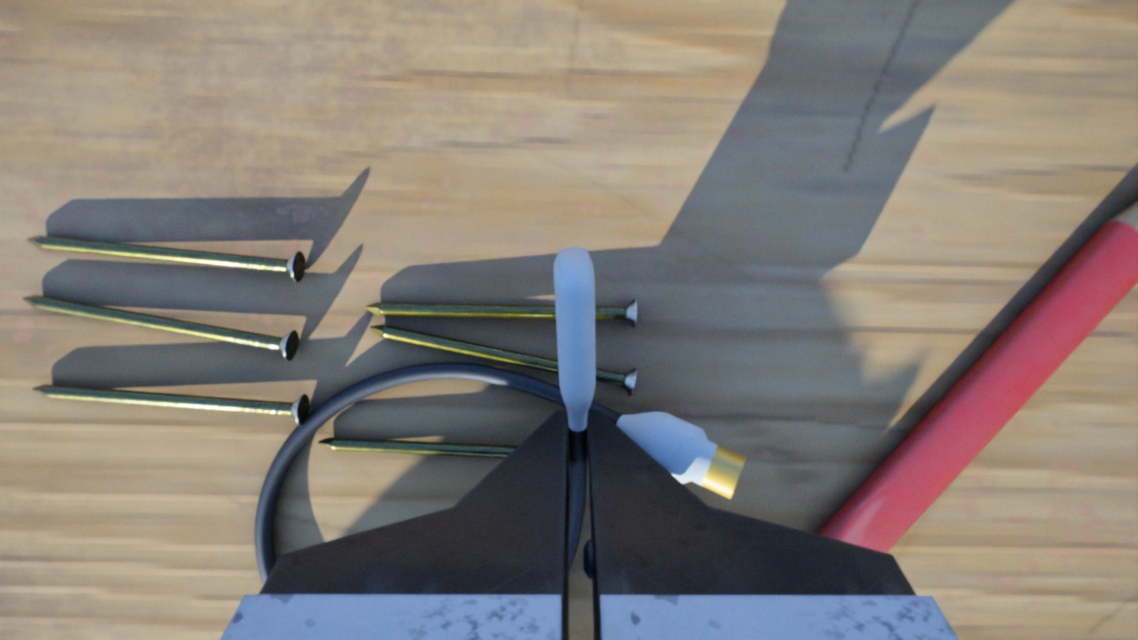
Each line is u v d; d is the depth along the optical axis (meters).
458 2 0.138
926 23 0.140
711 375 0.142
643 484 0.098
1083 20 0.141
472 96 0.138
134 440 0.139
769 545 0.080
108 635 0.140
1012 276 0.143
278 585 0.076
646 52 0.139
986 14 0.141
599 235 0.140
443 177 0.139
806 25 0.140
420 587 0.075
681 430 0.121
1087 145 0.142
